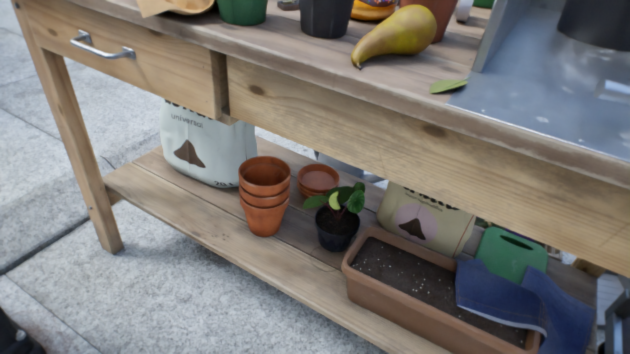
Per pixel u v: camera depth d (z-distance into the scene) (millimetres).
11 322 915
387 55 540
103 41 723
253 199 964
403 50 522
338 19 554
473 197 512
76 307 1155
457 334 800
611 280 1384
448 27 661
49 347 1059
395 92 457
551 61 566
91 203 1177
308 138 608
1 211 1288
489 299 826
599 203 435
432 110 445
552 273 1051
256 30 577
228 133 1079
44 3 759
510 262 1032
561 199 454
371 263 885
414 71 503
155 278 1253
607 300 1316
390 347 853
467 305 815
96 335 1094
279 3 666
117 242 1300
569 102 463
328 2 534
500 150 463
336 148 590
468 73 512
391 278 857
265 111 627
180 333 1118
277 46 534
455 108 432
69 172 1464
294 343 1121
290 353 1097
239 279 1275
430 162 519
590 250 467
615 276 1402
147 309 1168
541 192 462
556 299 974
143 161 1290
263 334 1134
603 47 631
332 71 487
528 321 778
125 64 724
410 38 506
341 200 1093
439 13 558
